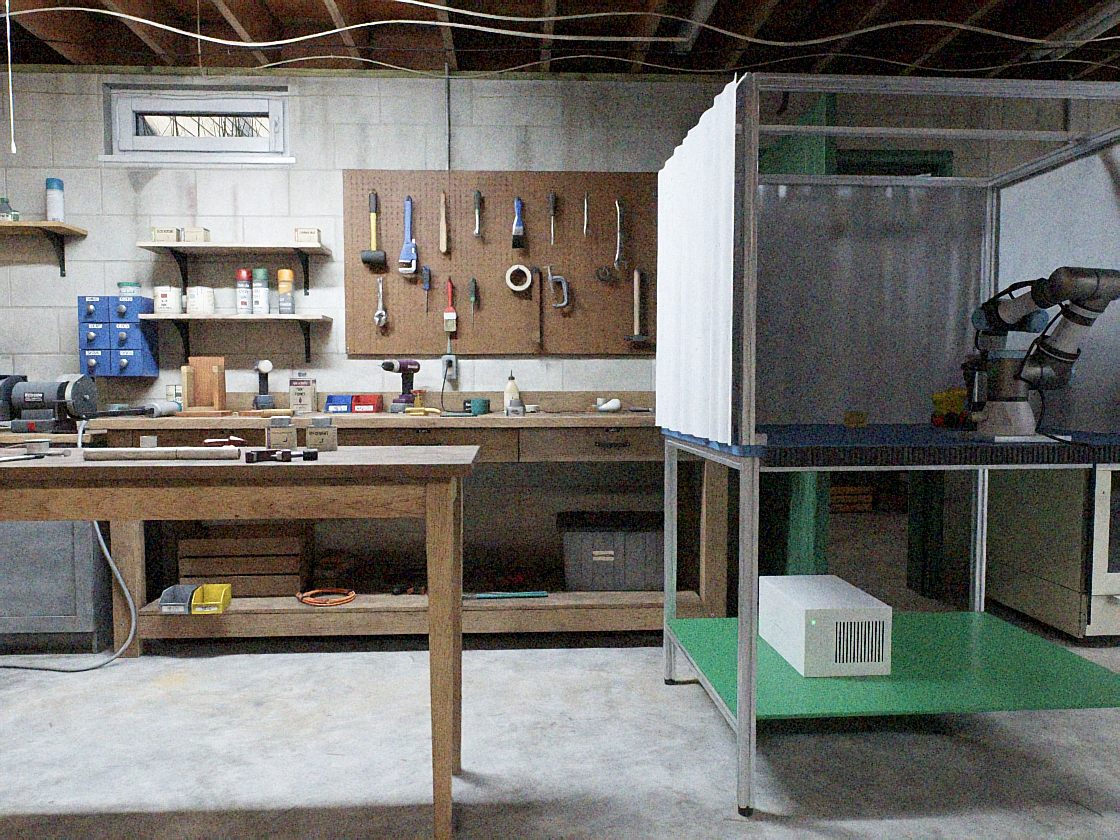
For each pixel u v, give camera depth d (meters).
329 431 1.895
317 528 3.500
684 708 2.423
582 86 3.444
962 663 2.178
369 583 3.255
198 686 2.609
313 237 3.309
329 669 2.761
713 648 2.306
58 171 3.364
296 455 1.659
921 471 3.676
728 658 2.222
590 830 1.764
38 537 2.882
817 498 2.726
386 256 3.421
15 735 2.248
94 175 3.371
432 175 3.410
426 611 2.921
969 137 2.177
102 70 3.359
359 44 3.266
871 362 2.667
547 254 3.452
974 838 1.730
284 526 3.319
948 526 3.633
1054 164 2.365
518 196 3.372
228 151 3.446
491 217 3.432
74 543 2.881
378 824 1.790
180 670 2.755
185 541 2.999
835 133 2.139
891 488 6.385
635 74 3.462
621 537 3.090
